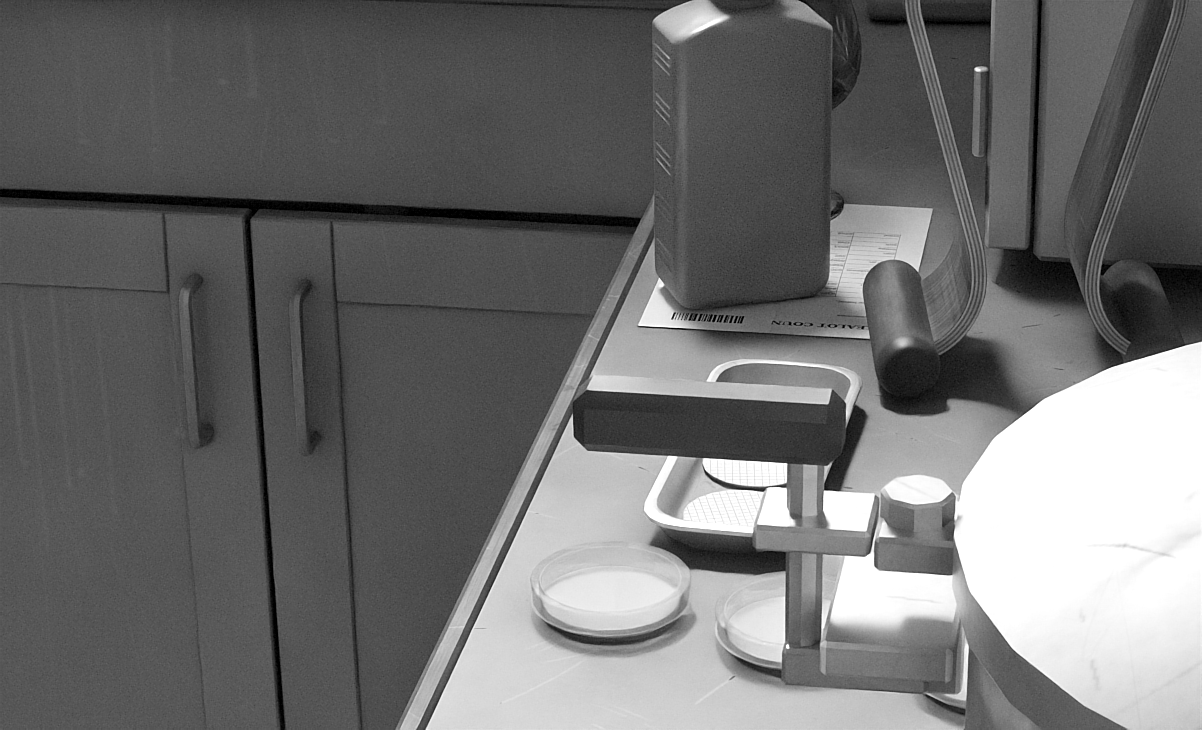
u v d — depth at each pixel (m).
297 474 2.262
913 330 1.356
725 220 1.438
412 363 2.213
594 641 1.158
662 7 2.047
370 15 2.131
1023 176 1.462
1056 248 1.474
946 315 1.373
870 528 0.635
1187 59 1.424
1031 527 0.612
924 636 0.632
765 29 1.407
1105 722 0.556
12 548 2.339
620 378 0.642
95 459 2.294
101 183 2.221
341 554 2.283
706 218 1.435
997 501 0.630
